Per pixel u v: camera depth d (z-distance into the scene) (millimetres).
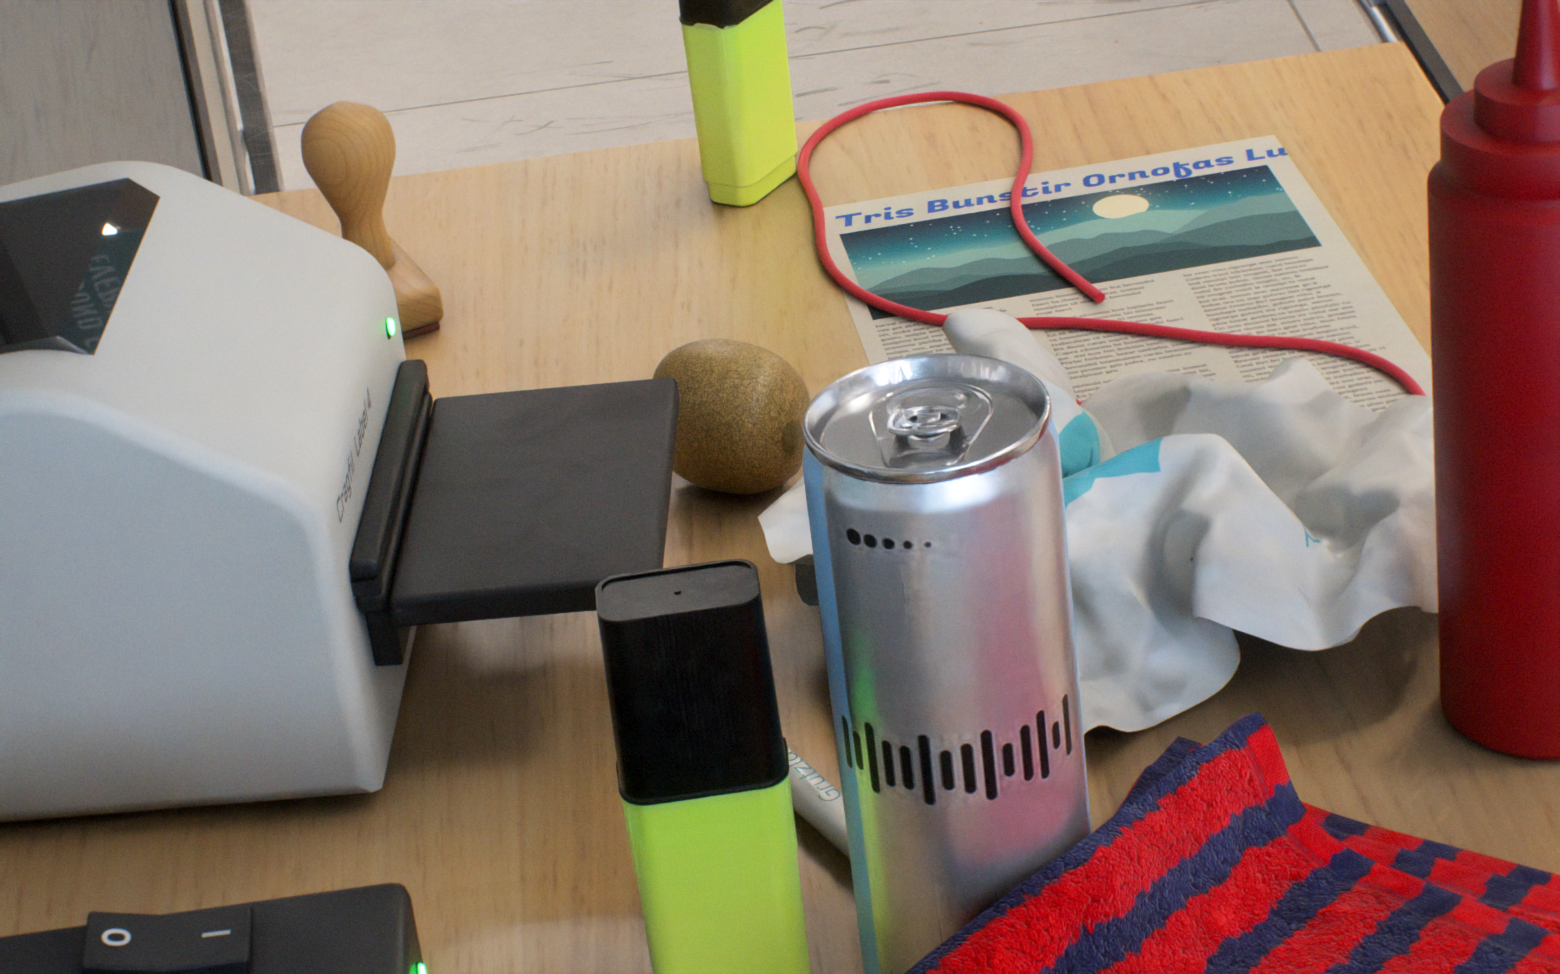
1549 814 899
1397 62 1325
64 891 942
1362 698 955
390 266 1222
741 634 805
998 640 792
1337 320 1148
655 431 1013
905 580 783
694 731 815
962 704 797
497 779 966
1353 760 930
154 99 2207
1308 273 1179
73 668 938
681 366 1072
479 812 953
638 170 1314
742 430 1062
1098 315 1169
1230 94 1316
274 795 957
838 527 787
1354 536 973
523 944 899
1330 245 1196
